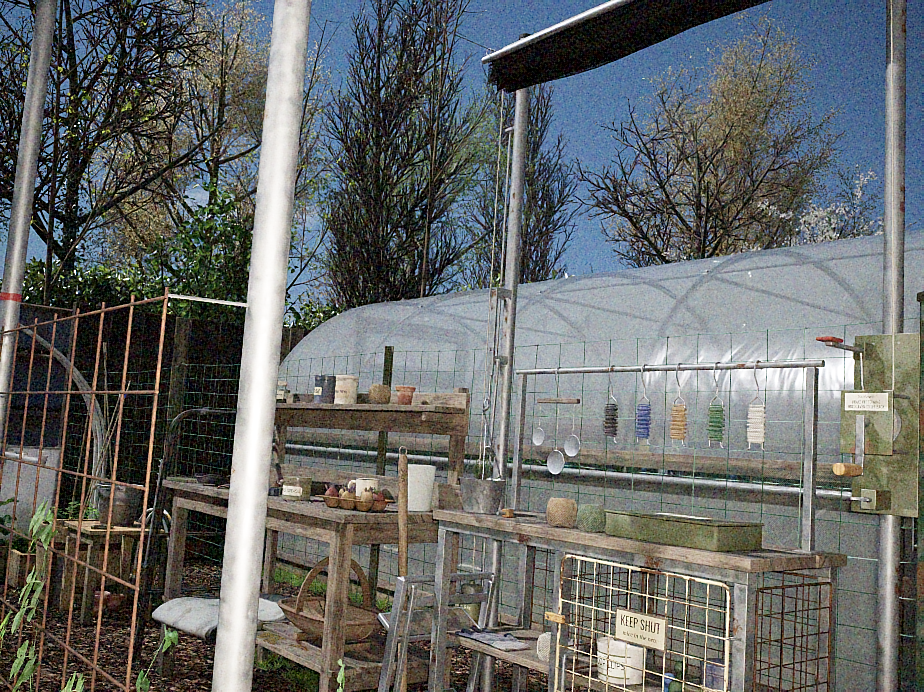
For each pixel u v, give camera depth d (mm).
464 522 2398
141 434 6937
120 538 5018
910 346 1871
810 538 1942
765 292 5048
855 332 3619
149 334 7009
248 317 1010
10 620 4395
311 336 7401
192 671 3661
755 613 1766
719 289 4430
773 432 6812
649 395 4218
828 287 5676
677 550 1871
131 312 1063
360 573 3082
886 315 1927
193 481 3613
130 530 4520
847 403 1876
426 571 5164
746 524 1904
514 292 2878
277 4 1050
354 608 3131
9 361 1940
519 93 2948
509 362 2852
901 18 1987
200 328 7274
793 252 5213
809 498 1954
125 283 11763
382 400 3199
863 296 3743
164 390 7066
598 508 2114
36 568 4975
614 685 1960
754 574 1771
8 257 1954
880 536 1883
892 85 1922
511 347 2860
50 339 8531
